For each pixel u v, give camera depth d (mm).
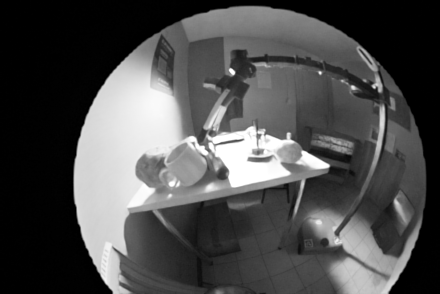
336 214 925
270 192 1362
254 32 404
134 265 93
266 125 1483
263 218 1036
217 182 268
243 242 831
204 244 590
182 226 600
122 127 159
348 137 919
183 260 449
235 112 1260
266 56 188
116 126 124
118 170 170
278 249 749
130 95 132
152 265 210
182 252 479
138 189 279
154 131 404
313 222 746
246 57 180
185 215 695
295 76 1063
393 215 368
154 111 366
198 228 695
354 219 797
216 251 669
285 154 296
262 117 1403
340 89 1050
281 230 899
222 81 205
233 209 1165
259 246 790
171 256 363
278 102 1312
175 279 291
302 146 1825
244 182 260
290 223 525
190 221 752
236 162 365
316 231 673
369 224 658
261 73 1004
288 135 352
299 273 546
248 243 821
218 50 638
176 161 202
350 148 962
